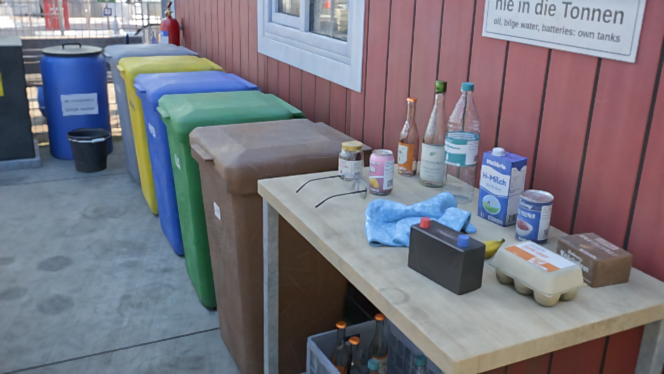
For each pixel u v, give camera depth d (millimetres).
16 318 2680
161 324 2672
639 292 1264
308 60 2819
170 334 2603
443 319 1145
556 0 1491
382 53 2247
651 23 1280
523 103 1637
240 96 2768
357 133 2489
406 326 1155
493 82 1732
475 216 1622
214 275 2418
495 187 1557
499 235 1512
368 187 1807
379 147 2344
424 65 2021
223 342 2562
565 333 1127
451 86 1905
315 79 2794
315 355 1932
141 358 2443
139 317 2718
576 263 1310
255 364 2216
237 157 1944
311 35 2774
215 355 2476
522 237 1466
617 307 1205
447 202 1574
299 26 2932
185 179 2578
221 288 2352
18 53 4326
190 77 3169
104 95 4778
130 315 2731
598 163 1441
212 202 2221
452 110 1914
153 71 3452
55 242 3397
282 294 2161
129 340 2553
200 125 2444
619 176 1393
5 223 3614
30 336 2557
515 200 1550
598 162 1440
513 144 1688
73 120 4655
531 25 1573
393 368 2106
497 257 1272
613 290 1269
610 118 1397
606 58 1388
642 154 1335
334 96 2638
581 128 1474
